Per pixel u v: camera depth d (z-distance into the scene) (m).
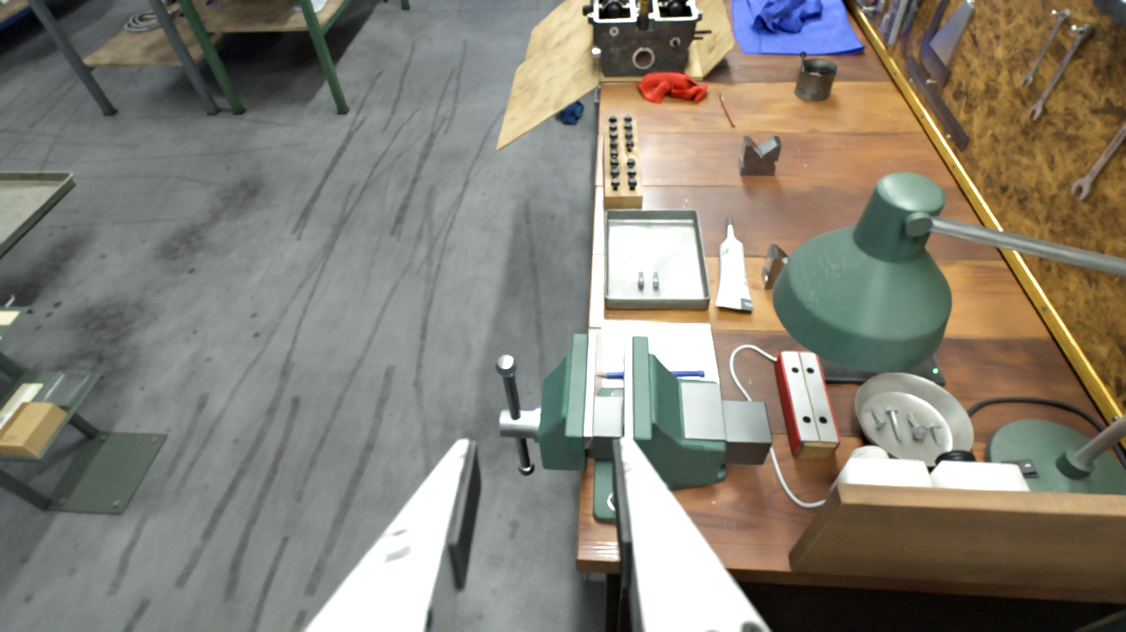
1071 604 0.641
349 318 2.055
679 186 1.039
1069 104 0.765
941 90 1.065
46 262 2.333
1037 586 0.583
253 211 2.490
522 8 3.783
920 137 1.102
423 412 1.783
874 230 0.396
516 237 2.299
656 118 1.190
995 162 0.910
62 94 3.289
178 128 2.980
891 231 0.387
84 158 2.833
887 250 0.397
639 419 0.559
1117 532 0.479
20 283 2.258
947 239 0.916
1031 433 0.668
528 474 0.735
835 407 0.727
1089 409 0.708
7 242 1.760
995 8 0.918
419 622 0.108
